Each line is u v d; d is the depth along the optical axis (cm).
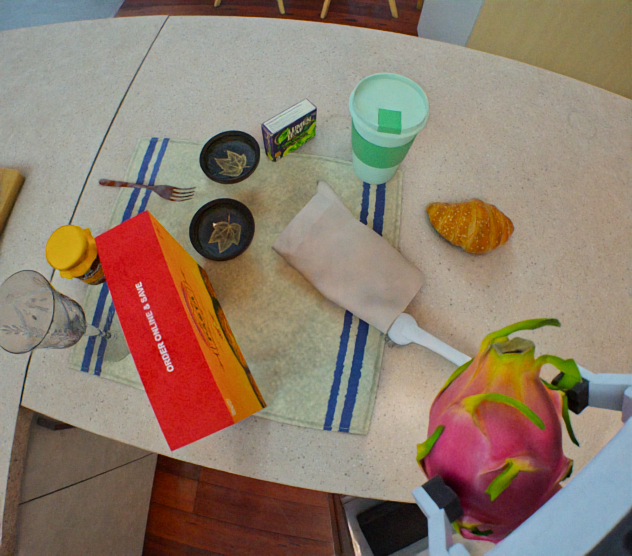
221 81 65.0
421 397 50.2
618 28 94.1
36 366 51.5
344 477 47.5
